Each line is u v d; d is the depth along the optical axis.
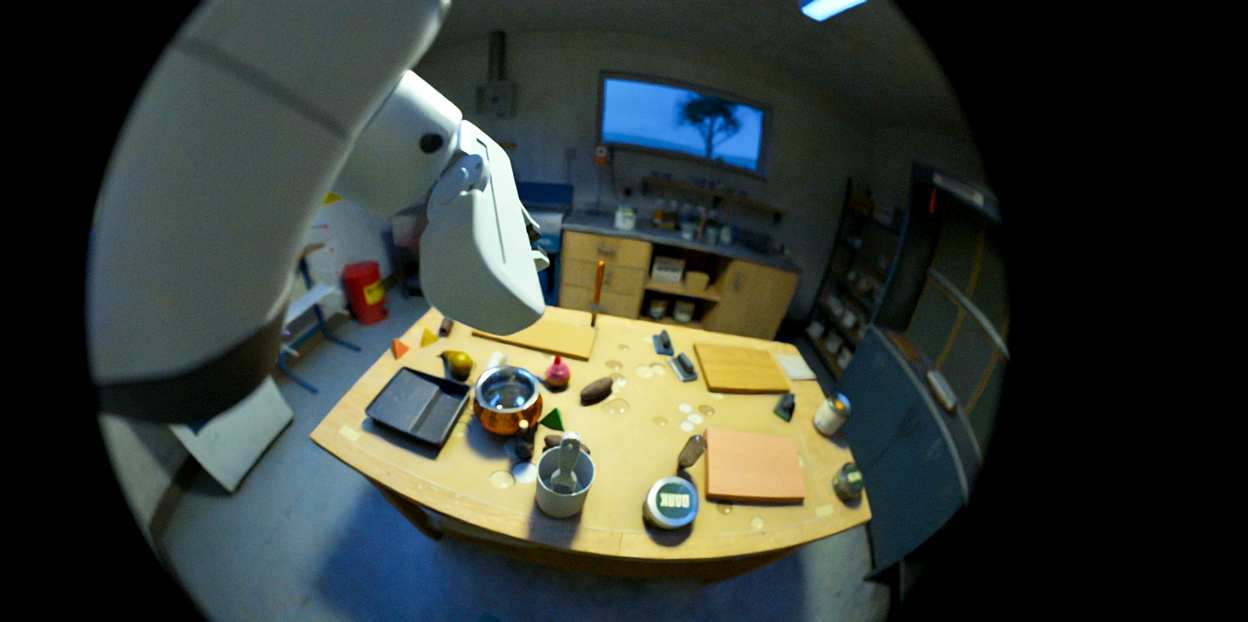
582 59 1.805
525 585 0.808
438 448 0.513
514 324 0.182
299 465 1.074
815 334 2.174
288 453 1.110
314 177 0.053
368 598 0.600
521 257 0.195
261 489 0.832
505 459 0.512
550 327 0.884
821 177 1.666
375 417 0.516
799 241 2.043
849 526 0.241
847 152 1.408
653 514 0.373
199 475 0.607
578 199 2.456
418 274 2.835
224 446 0.701
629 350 0.825
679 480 0.424
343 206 2.057
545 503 0.396
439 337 0.840
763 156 1.886
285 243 0.055
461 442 0.537
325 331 2.045
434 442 0.488
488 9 1.268
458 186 0.181
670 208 2.299
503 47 1.797
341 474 1.120
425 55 1.959
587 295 2.232
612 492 0.453
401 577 0.744
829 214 1.794
